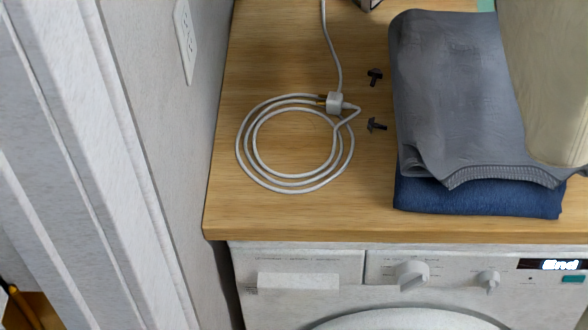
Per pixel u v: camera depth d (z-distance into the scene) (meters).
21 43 0.474
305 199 1.022
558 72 0.658
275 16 1.268
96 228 0.632
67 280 0.690
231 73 1.186
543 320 1.192
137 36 0.687
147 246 0.742
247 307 1.209
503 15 0.869
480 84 1.053
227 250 1.251
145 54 0.716
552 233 0.969
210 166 1.070
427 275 1.053
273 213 1.010
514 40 0.820
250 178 1.051
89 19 0.550
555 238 0.978
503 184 0.982
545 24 0.701
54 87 0.504
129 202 0.677
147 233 0.742
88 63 0.563
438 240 0.996
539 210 0.955
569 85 0.648
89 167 0.573
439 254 1.042
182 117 0.888
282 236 1.009
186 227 0.914
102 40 0.573
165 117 0.801
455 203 0.966
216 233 1.012
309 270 1.094
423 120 0.981
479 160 0.986
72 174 0.573
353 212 1.004
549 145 0.707
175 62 0.848
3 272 0.713
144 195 0.722
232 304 1.311
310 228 0.993
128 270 0.695
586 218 0.974
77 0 0.535
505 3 0.856
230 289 1.287
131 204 0.684
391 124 1.098
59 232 0.640
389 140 1.079
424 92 1.022
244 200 1.027
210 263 1.086
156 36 0.758
